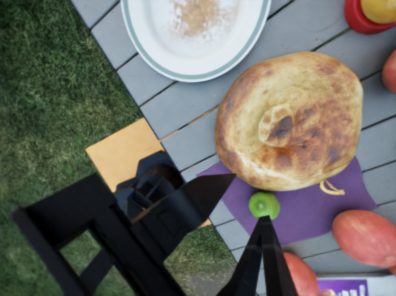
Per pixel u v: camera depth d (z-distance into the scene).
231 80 0.276
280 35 0.248
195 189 0.082
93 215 0.060
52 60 1.005
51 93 1.082
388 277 0.334
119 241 0.060
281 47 0.252
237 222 0.356
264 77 0.227
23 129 1.202
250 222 0.351
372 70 0.246
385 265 0.256
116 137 0.540
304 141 0.261
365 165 0.286
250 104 0.240
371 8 0.204
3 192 1.418
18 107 1.153
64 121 1.125
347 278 0.347
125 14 0.252
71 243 1.495
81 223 0.057
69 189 0.059
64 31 0.961
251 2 0.229
